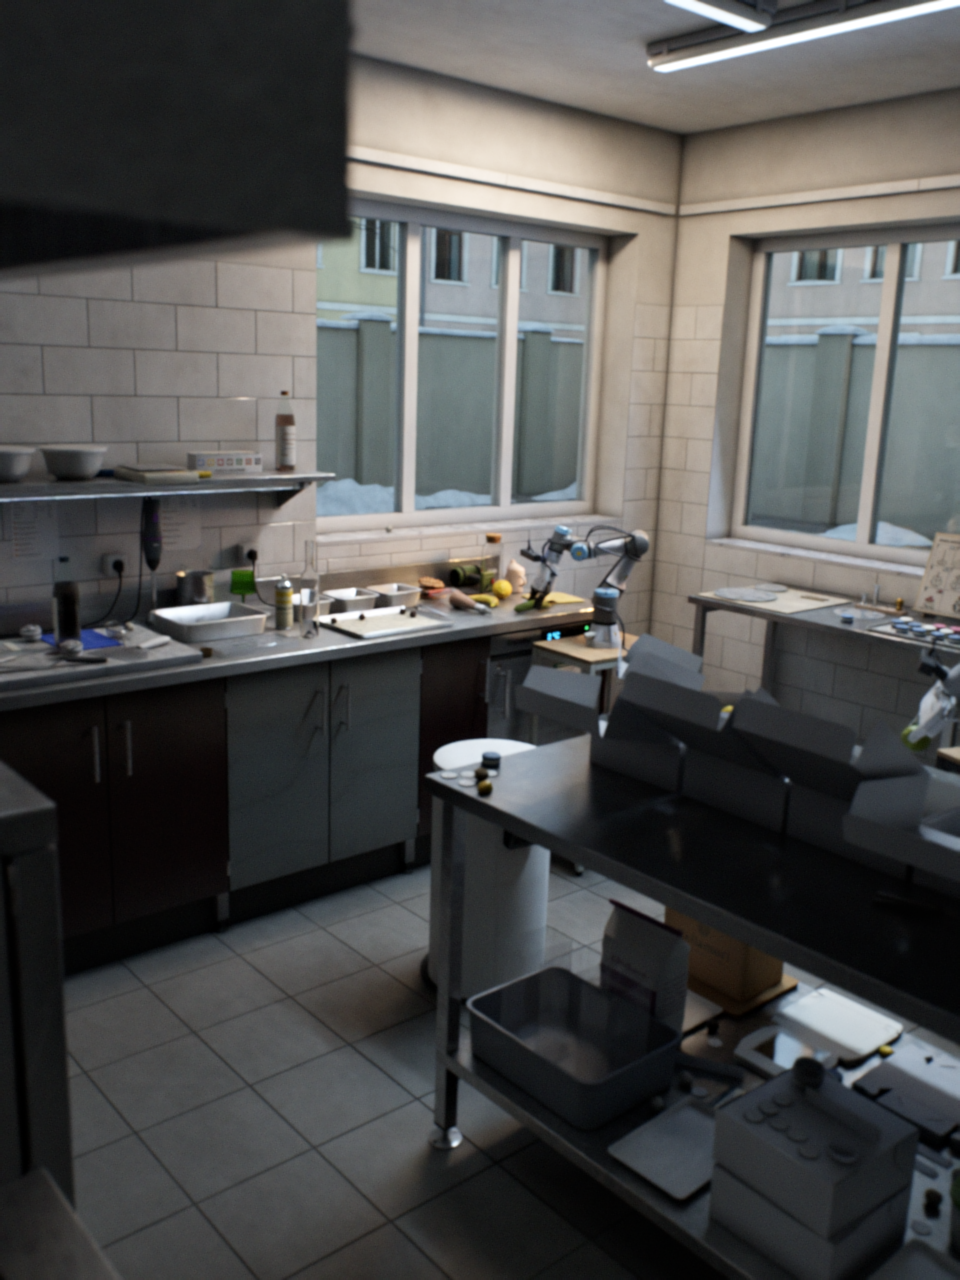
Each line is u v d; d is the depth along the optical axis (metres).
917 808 1.989
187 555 3.998
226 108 0.552
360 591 4.251
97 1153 2.603
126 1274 2.260
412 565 4.632
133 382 3.755
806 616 4.366
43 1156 1.327
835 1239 1.940
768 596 4.648
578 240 5.154
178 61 0.533
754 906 1.920
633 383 5.289
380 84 4.141
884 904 1.939
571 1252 2.359
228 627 3.686
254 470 3.967
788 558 5.033
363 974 3.416
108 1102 2.788
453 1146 2.660
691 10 3.457
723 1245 2.062
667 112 4.773
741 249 5.143
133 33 0.518
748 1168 2.056
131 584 3.885
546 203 4.751
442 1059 2.627
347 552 4.434
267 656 3.479
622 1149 2.307
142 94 0.525
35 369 3.546
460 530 4.789
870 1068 2.615
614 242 5.250
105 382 3.695
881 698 4.768
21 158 0.497
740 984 2.841
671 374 5.406
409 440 4.758
